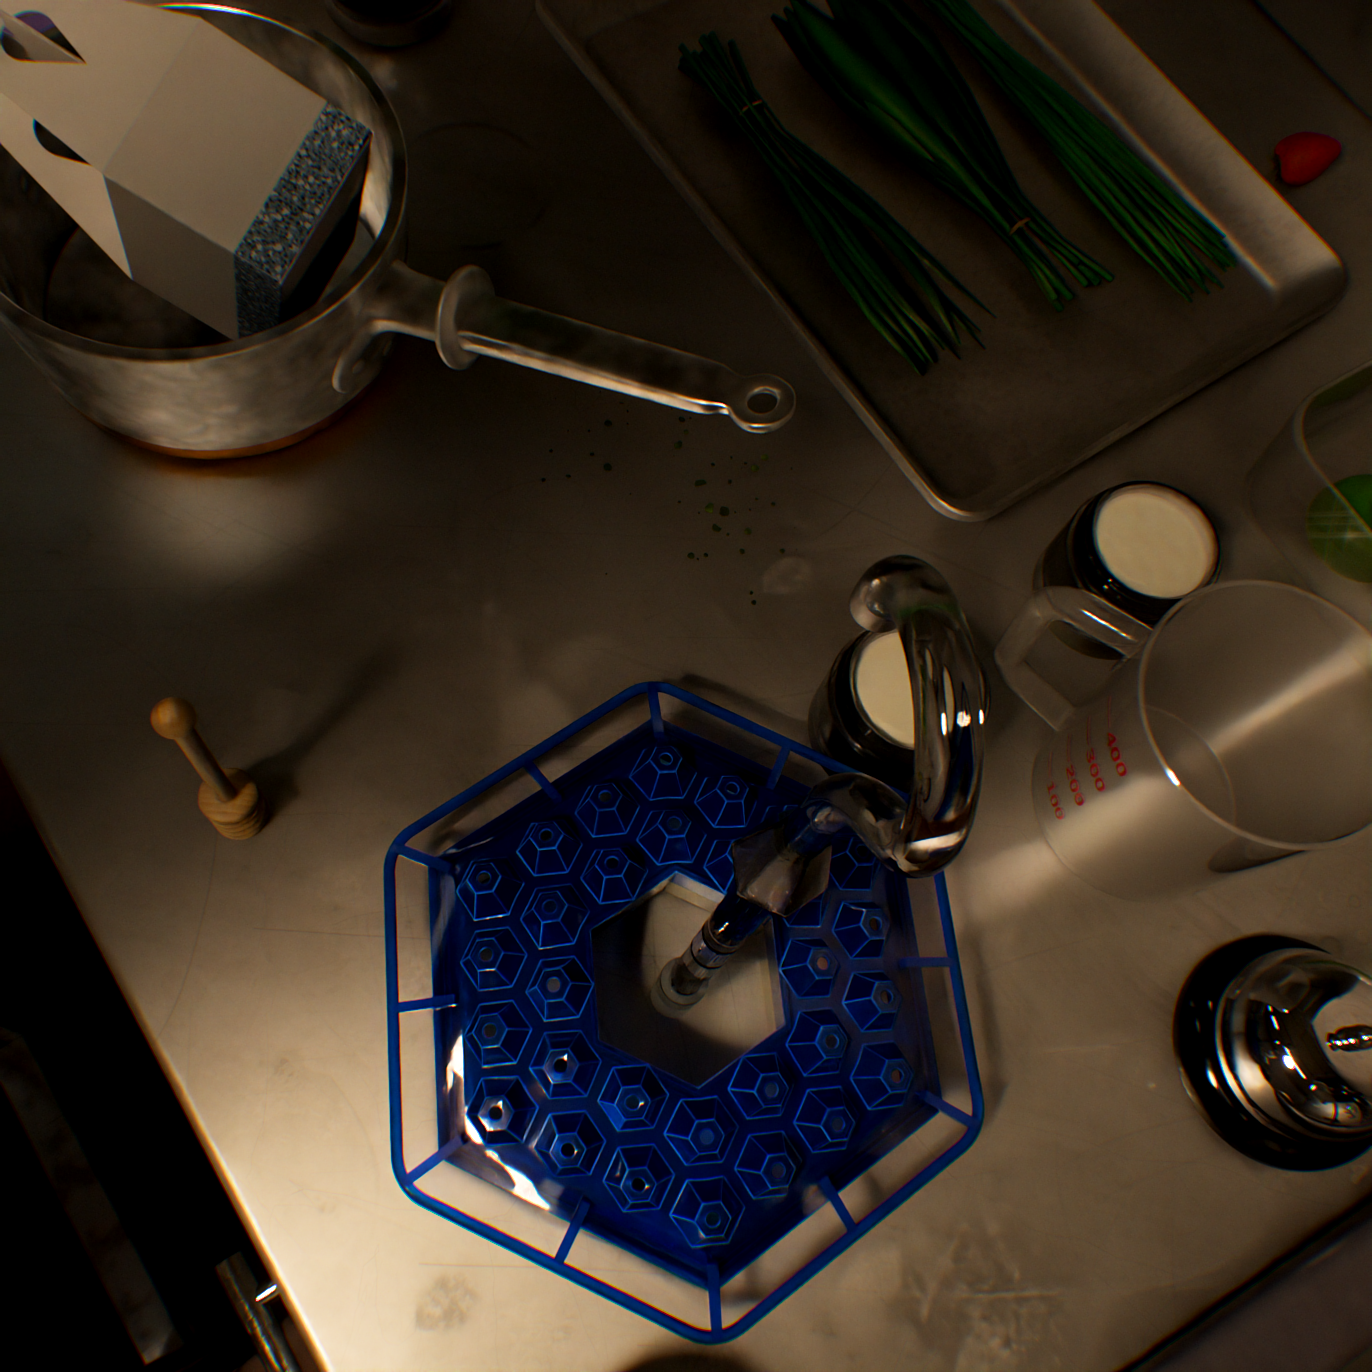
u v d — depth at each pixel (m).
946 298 0.574
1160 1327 0.444
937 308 0.554
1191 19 0.661
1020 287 0.591
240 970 0.456
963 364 0.573
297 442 0.526
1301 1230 0.460
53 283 0.540
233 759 0.482
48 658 0.489
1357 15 0.625
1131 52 0.616
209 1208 1.257
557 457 0.539
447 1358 0.421
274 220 0.432
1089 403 0.572
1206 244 0.587
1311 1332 0.426
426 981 0.461
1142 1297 0.447
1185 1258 0.453
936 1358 0.434
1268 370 0.589
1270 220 0.596
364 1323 0.422
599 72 0.581
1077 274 0.578
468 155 0.588
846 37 0.604
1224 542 0.555
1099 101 0.633
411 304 0.475
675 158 0.598
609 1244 0.437
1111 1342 0.441
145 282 0.508
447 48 0.609
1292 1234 0.459
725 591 0.525
